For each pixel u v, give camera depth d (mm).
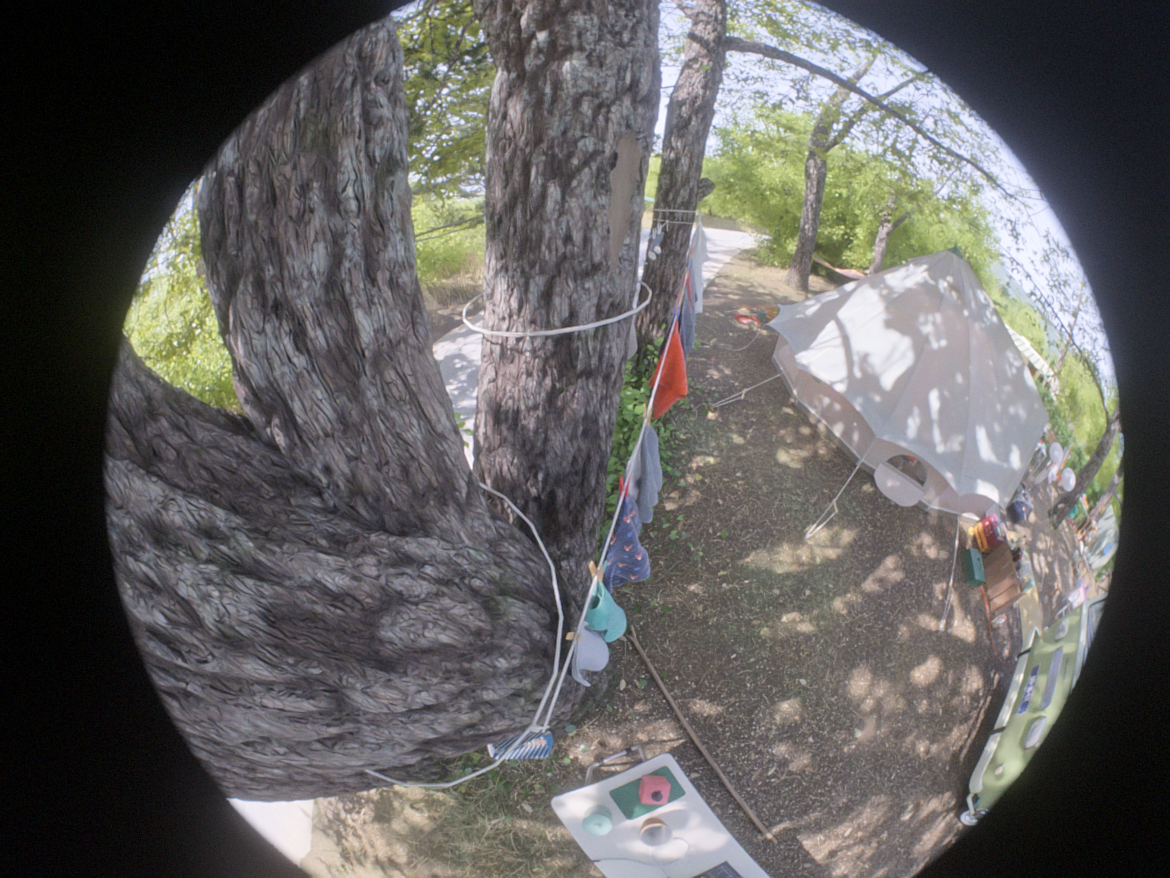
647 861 430
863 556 1876
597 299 699
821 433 2789
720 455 2576
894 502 2189
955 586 1523
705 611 1726
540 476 935
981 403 1535
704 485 2368
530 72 255
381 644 229
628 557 723
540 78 270
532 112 347
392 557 289
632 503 712
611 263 700
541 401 811
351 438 255
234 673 65
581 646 470
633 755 1176
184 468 79
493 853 588
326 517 242
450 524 379
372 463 278
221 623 73
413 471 321
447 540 380
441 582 338
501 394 821
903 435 1954
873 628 1496
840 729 1092
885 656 1336
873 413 2130
